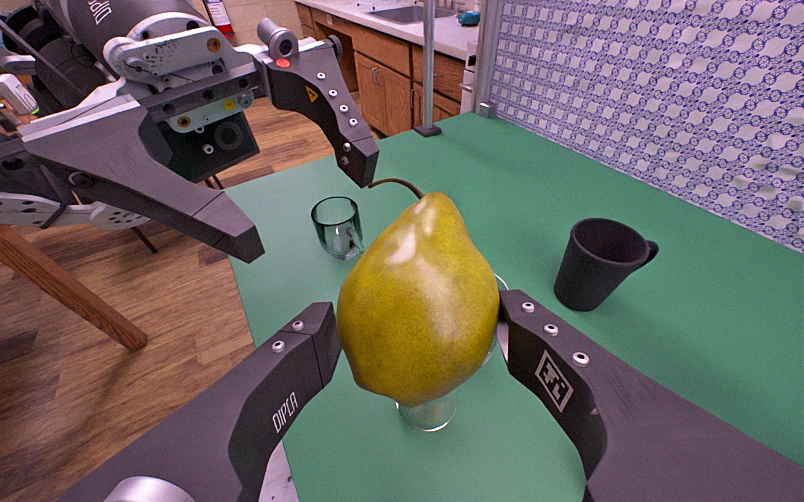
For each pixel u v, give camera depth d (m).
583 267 0.396
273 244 0.593
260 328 0.463
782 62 0.457
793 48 0.443
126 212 0.317
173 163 0.206
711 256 0.522
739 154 0.535
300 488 0.324
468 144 0.842
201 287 1.564
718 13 0.491
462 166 0.763
